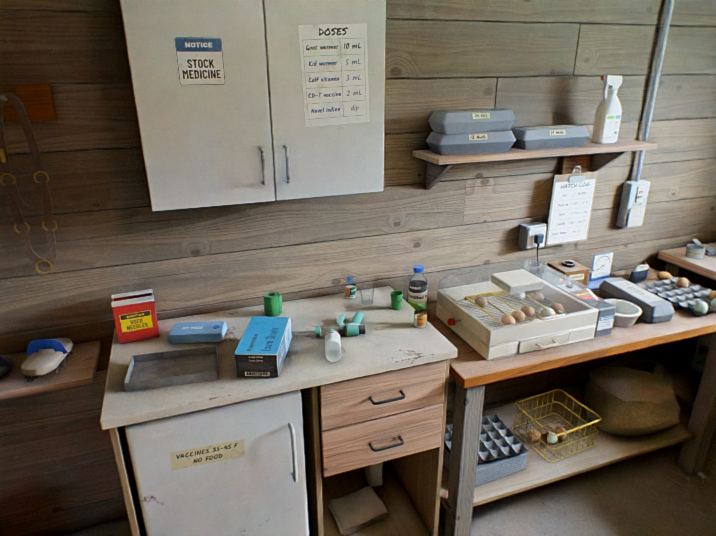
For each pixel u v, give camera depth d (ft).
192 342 5.354
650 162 7.530
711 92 7.460
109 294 5.586
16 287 5.252
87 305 5.548
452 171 6.481
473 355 5.730
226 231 5.775
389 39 5.660
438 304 6.542
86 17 4.680
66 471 6.120
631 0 6.503
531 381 8.267
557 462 6.949
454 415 5.839
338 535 6.290
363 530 6.356
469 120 5.753
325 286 6.436
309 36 4.698
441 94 6.083
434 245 6.769
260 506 5.181
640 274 7.413
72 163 5.042
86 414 5.956
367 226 6.342
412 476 6.627
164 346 5.303
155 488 4.701
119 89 4.961
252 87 4.686
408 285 6.846
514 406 8.096
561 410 7.994
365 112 5.115
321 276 6.370
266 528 5.305
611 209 7.586
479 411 5.672
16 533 6.172
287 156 4.892
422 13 5.680
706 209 8.264
